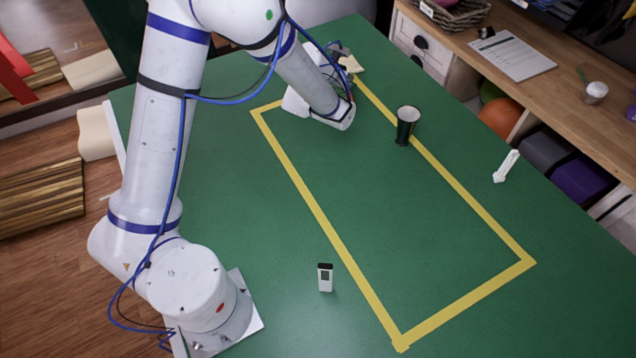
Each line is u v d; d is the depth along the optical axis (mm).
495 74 1343
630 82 1311
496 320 975
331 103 1031
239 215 1172
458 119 1421
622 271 1053
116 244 781
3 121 2262
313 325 971
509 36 1477
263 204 1196
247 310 939
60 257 1846
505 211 1175
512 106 1523
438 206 1187
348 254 1090
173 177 734
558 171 1347
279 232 1135
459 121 1415
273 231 1137
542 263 1069
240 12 577
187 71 682
